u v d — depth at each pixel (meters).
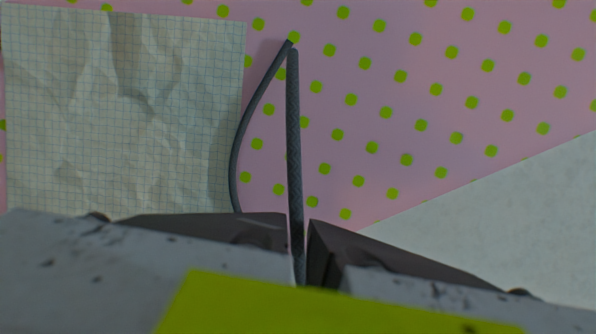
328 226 0.102
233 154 0.195
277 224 0.087
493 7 0.183
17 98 0.203
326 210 0.203
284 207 0.204
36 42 0.198
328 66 0.191
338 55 0.190
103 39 0.195
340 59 0.190
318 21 0.188
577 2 0.180
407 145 0.195
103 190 0.208
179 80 0.196
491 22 0.184
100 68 0.198
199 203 0.206
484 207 0.200
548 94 0.187
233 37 0.191
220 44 0.192
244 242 0.058
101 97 0.200
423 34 0.186
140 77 0.197
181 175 0.204
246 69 0.194
